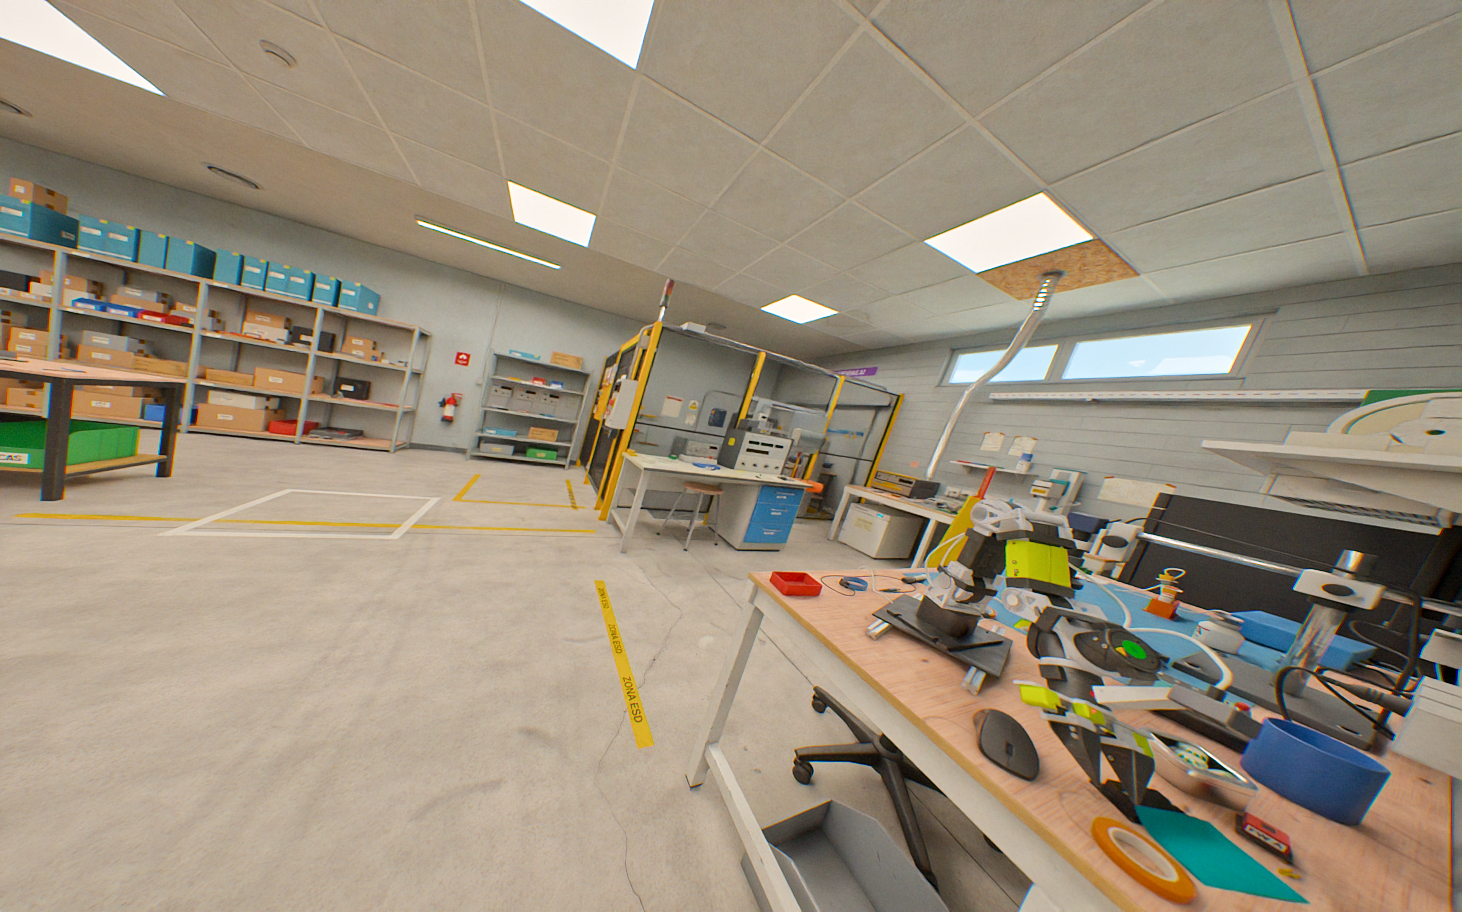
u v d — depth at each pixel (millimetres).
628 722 1068
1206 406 2141
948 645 631
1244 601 1206
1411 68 993
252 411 3517
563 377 4931
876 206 1920
